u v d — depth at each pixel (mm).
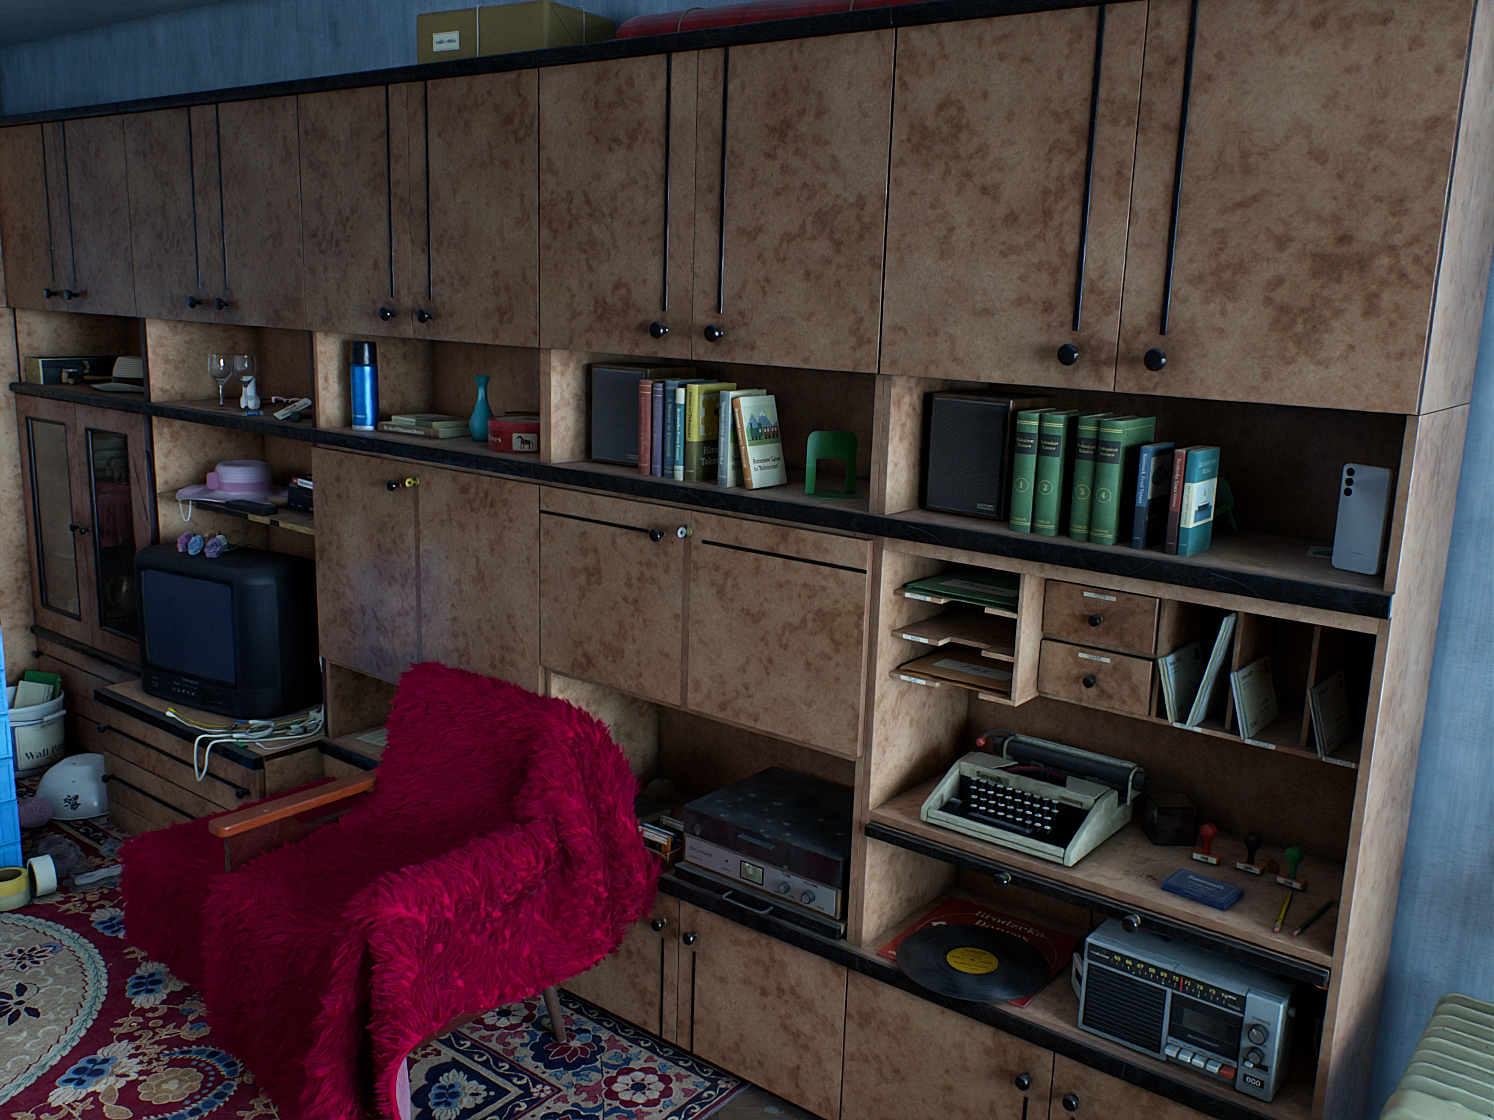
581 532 2887
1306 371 1896
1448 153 1744
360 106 3148
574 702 3125
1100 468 2167
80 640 4516
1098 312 2077
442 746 2986
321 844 2969
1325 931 2100
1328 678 2172
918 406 2444
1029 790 2454
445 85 2949
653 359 3161
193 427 4138
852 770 3017
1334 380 1874
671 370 2920
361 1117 2471
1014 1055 2381
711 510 2668
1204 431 2398
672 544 2722
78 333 4679
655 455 2789
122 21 4552
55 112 4052
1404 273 1798
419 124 3024
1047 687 2395
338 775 3634
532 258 2857
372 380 3445
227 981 2824
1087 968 2292
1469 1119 1818
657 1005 2958
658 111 2576
